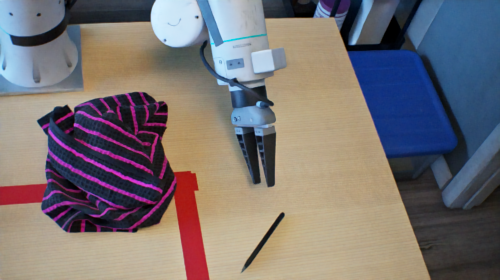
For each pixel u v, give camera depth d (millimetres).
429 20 2265
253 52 1045
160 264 1067
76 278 1029
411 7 2383
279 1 2690
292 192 1191
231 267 1084
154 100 1249
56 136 1117
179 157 1196
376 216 1189
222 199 1159
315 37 1439
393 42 2461
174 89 1289
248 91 1029
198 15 1068
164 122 1218
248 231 1129
